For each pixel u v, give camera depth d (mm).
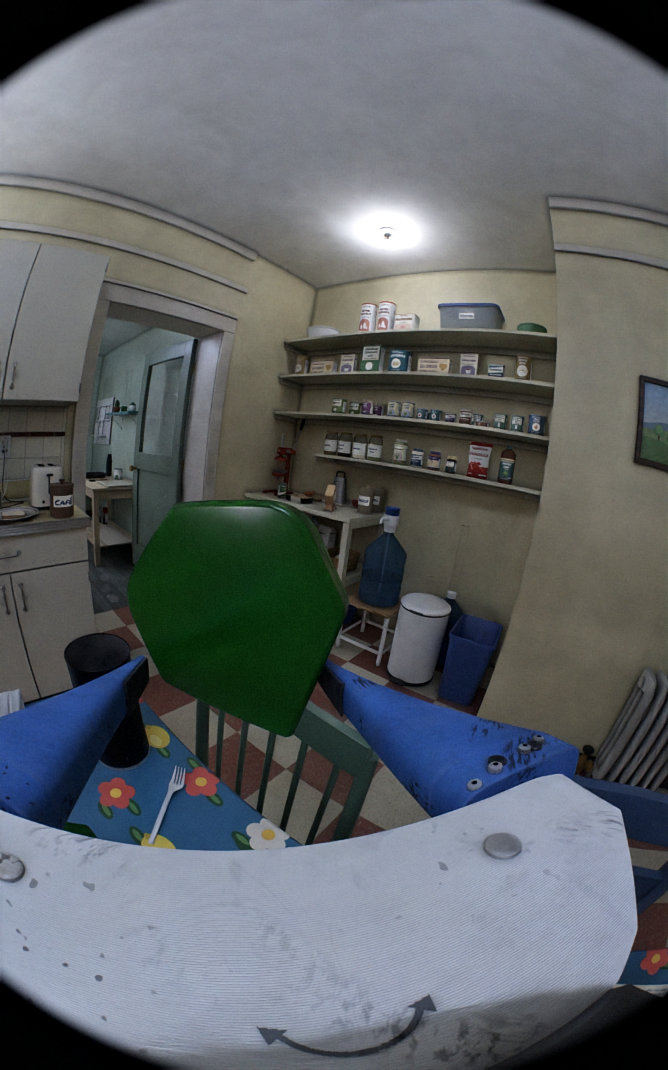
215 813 371
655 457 1000
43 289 903
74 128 411
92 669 429
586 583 1226
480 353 2050
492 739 73
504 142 709
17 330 883
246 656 133
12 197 584
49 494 1204
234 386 2361
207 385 2257
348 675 135
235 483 2605
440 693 1866
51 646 1138
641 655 1079
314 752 1372
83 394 1488
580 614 1246
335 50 332
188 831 328
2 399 939
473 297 2002
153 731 496
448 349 2155
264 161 1053
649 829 203
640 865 557
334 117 741
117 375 3651
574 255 1016
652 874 167
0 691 906
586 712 1225
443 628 1915
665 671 1004
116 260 1338
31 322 925
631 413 1039
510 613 2139
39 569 1069
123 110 445
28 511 1088
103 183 938
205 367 2262
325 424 2810
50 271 888
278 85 525
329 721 476
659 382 928
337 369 2701
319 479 2917
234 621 132
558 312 1135
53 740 53
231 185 1237
